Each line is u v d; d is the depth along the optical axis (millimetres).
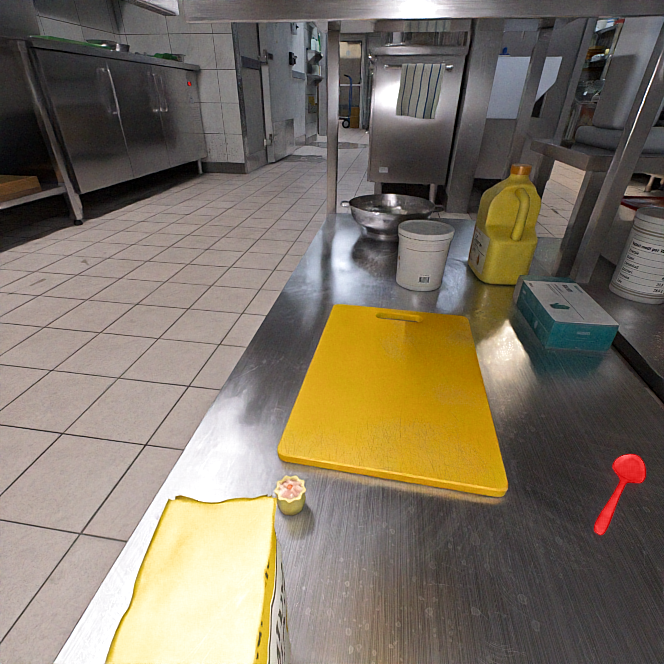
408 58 2202
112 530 656
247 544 200
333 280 1029
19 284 1507
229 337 1188
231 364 1068
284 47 4300
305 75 5686
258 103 3912
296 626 353
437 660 333
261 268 1672
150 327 1235
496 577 391
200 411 907
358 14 395
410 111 2282
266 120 4102
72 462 777
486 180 3573
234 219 2343
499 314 874
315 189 3143
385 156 2489
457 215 2475
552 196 2998
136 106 2568
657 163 983
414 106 2267
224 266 1690
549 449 536
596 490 480
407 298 940
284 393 633
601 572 397
